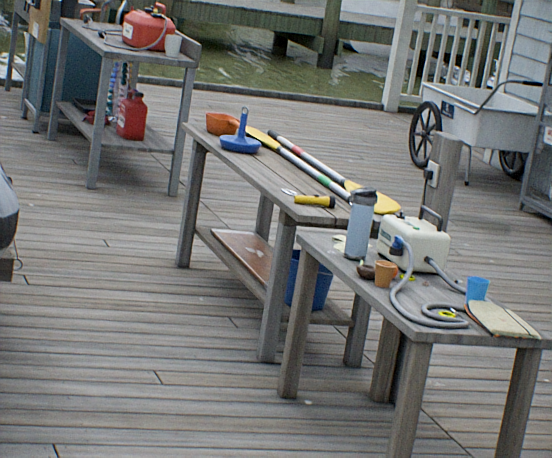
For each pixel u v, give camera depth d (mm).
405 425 4452
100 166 9010
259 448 4916
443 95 10717
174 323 6122
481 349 6479
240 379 5564
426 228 5071
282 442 5001
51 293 6255
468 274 7810
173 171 8474
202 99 12393
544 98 9634
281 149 6623
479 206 9734
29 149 9159
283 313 5827
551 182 9684
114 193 8337
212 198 8627
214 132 6864
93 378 5314
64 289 6343
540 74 10870
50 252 6891
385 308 4564
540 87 10866
